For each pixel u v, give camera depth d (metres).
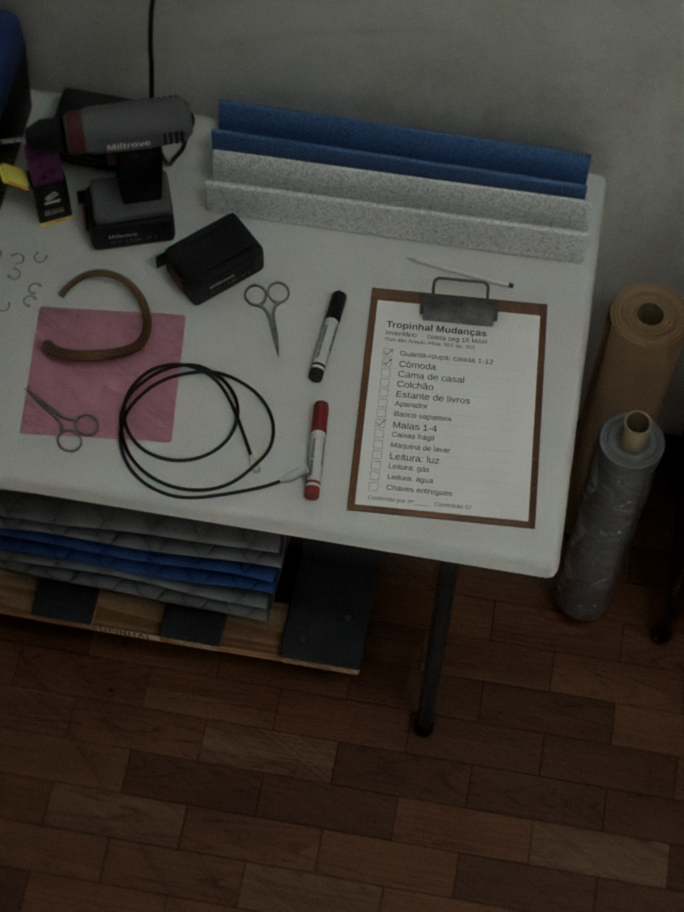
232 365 2.252
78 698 2.816
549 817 2.737
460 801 2.747
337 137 2.389
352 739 2.792
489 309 2.284
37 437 2.195
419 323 2.284
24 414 2.209
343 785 2.755
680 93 2.290
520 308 2.301
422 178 2.323
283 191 2.308
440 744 2.791
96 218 2.281
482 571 2.940
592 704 2.830
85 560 2.639
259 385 2.238
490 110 2.380
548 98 2.341
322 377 2.235
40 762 2.763
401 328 2.280
